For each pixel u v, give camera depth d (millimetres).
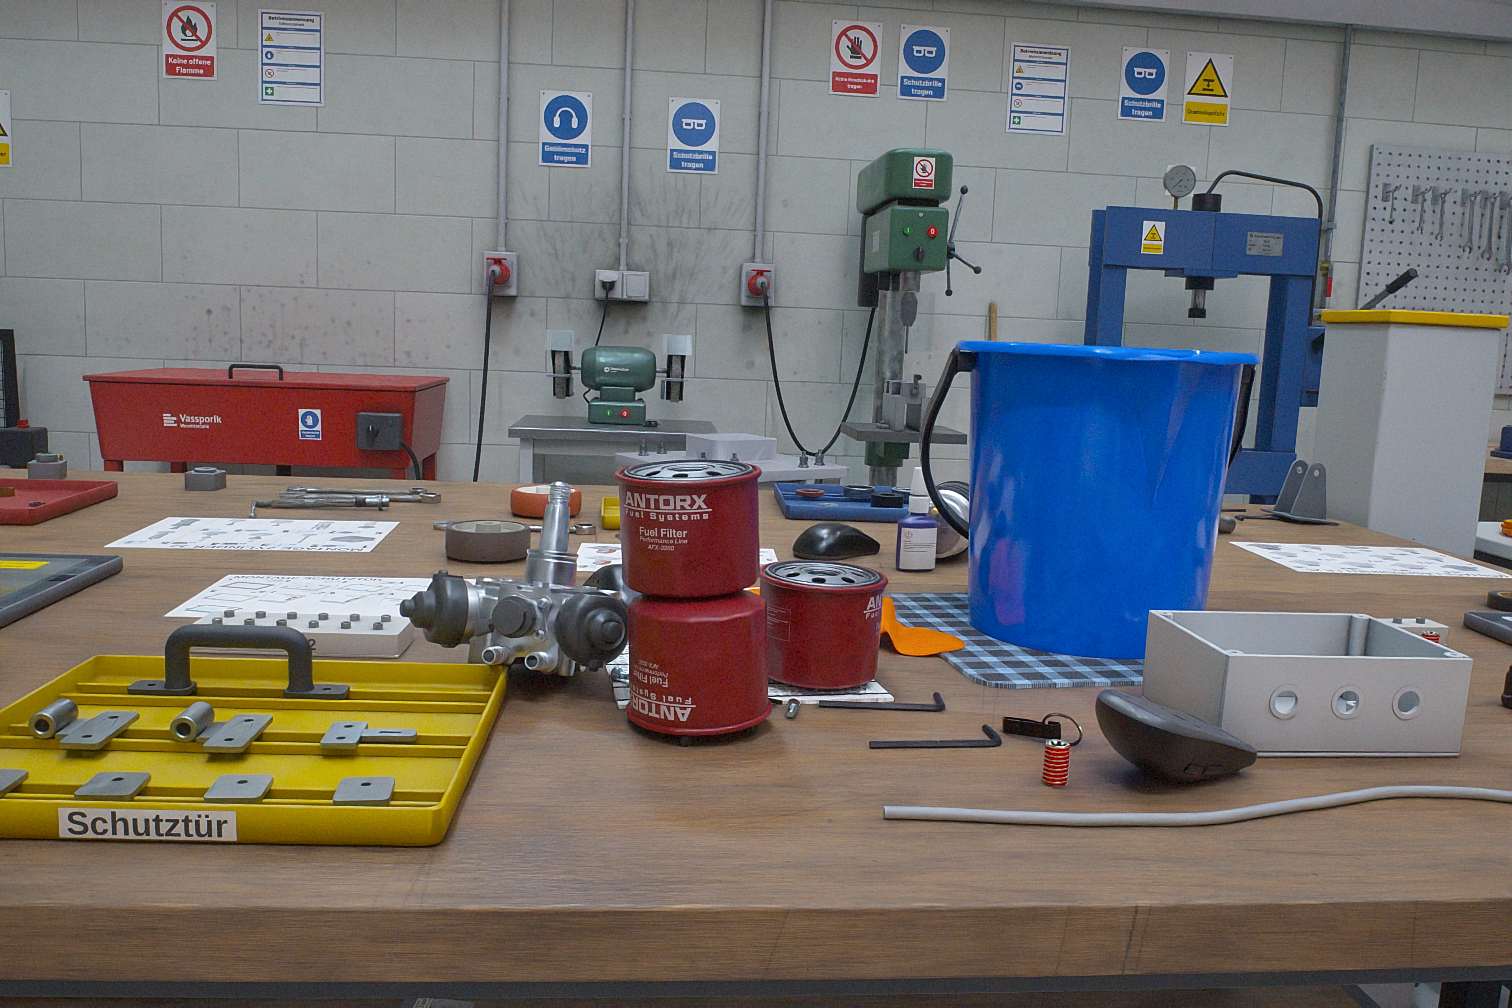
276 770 706
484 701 849
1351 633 933
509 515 1687
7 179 3781
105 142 3792
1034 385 1022
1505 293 4260
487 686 881
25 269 3825
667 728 790
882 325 3729
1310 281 3798
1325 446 2081
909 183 3368
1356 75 4117
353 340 3951
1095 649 1035
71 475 1897
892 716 870
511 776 725
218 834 611
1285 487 1980
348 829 616
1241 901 598
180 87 3788
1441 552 1699
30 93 3750
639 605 807
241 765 711
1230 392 1029
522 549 1367
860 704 883
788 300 4058
